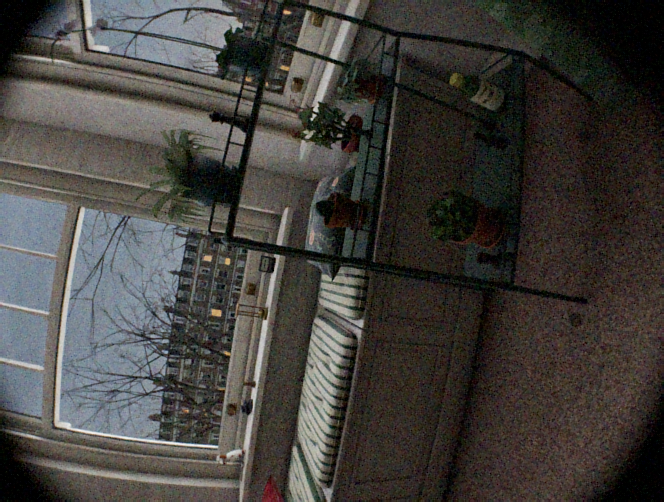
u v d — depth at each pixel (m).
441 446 0.924
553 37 0.482
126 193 1.172
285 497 1.068
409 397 0.903
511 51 0.616
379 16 0.814
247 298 1.333
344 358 0.844
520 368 0.791
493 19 0.801
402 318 0.892
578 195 0.710
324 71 0.987
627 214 0.581
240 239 0.568
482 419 0.873
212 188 0.592
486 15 0.793
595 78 0.538
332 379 0.864
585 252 0.672
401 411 0.894
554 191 0.784
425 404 0.920
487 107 0.669
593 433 0.555
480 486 0.805
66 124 1.033
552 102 0.814
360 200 0.614
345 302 0.880
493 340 0.908
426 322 0.916
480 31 0.834
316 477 0.833
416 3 0.780
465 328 0.954
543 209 0.814
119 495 1.062
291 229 1.312
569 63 0.521
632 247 0.562
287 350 1.296
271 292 1.206
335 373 0.851
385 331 0.882
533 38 0.492
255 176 1.272
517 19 0.467
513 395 0.791
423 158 0.932
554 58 0.519
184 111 1.066
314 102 1.061
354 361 0.847
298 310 1.314
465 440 0.915
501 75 0.680
